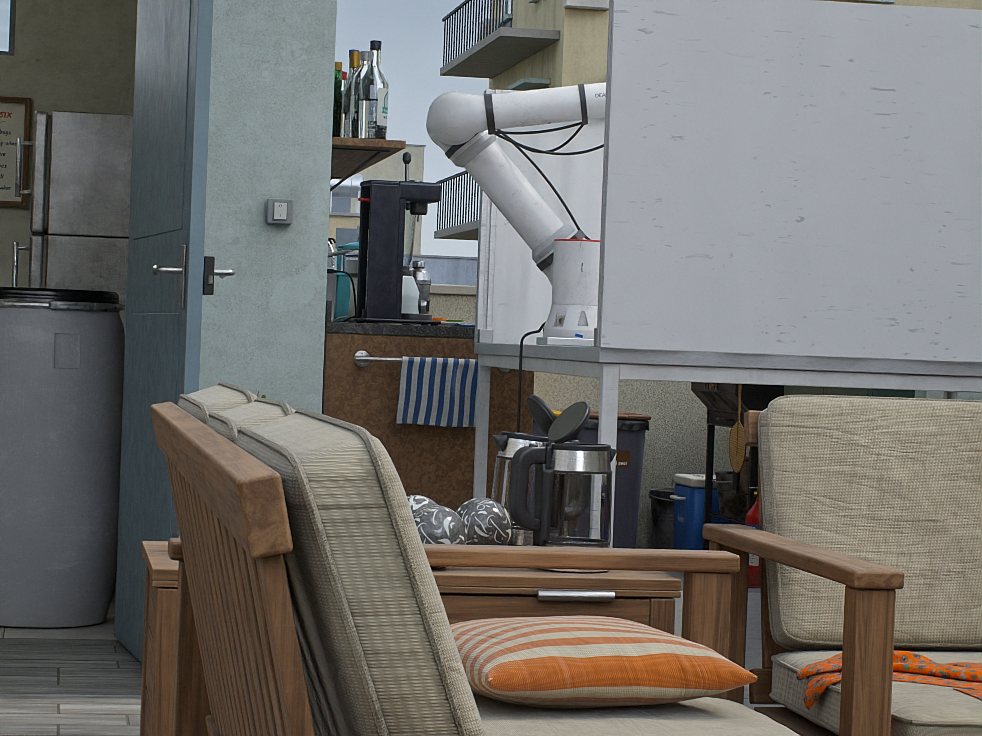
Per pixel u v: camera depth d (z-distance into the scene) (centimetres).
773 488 387.1
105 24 1006.8
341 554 166.8
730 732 294.7
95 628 705.0
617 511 1023.8
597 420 1019.2
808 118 455.6
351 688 168.2
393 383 694.3
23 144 917.1
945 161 458.5
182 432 239.5
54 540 695.1
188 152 580.4
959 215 458.6
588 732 288.7
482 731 170.4
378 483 167.3
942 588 384.9
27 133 1000.4
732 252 454.0
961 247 458.7
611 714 305.7
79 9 1004.9
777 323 456.1
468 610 378.2
